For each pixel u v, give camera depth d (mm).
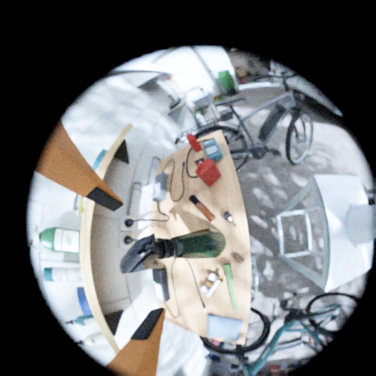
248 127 1204
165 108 711
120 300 266
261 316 594
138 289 374
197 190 416
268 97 983
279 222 787
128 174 423
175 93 965
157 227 500
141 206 502
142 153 506
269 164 1005
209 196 384
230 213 336
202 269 348
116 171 353
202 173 303
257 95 1151
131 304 304
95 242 248
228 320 253
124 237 369
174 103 650
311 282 552
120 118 282
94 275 207
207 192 392
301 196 337
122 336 163
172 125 853
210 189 387
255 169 1092
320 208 207
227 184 357
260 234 975
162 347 290
